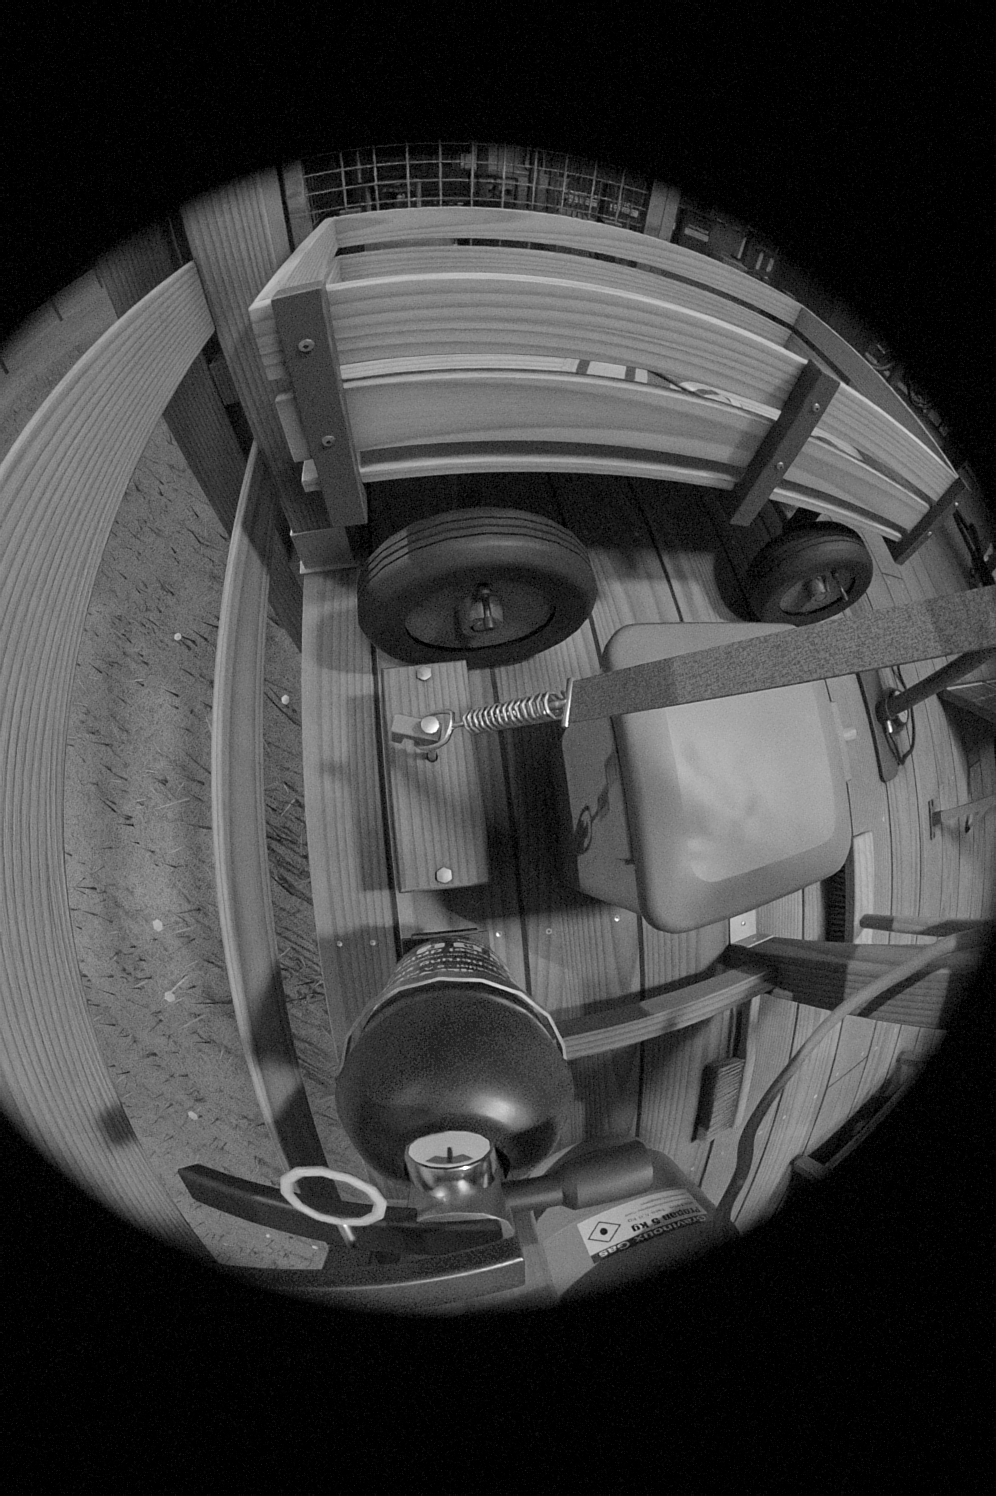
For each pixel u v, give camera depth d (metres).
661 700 0.218
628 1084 0.487
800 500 0.367
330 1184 0.303
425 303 0.197
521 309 0.203
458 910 0.563
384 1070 0.151
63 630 0.161
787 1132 0.404
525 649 0.594
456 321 0.214
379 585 0.441
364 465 0.354
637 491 0.737
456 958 0.304
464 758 0.490
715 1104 0.427
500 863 0.578
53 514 0.139
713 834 0.270
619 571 0.688
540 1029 0.192
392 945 0.552
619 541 0.704
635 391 0.270
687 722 0.289
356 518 0.381
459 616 0.514
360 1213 0.073
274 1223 0.068
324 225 0.274
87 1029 0.123
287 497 0.531
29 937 0.110
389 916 0.561
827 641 0.145
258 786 0.425
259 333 0.196
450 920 0.560
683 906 0.260
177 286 0.169
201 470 0.575
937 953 0.129
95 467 0.165
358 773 0.608
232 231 0.151
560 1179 0.089
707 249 1.344
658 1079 0.486
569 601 0.484
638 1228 0.199
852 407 0.203
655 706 0.220
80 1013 0.123
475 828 0.472
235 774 0.373
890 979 0.170
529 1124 0.130
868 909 0.446
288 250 0.222
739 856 0.265
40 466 0.118
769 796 0.275
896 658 0.113
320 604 0.672
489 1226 0.066
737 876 0.262
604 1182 0.081
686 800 0.276
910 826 0.565
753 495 0.349
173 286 0.163
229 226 0.143
